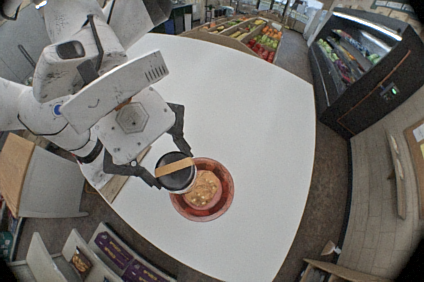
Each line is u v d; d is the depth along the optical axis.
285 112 0.592
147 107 0.144
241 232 0.335
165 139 0.493
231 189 0.359
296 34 4.821
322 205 1.083
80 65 0.054
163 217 0.352
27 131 0.755
